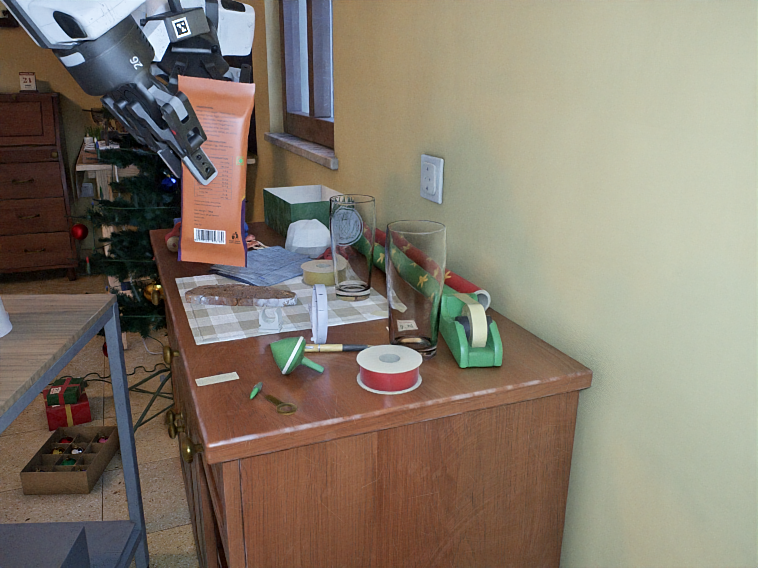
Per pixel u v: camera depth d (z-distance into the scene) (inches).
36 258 139.12
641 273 29.30
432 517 32.13
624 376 31.08
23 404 37.40
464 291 39.83
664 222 27.73
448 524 32.67
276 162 94.41
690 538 28.36
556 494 34.96
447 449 31.19
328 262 45.96
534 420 32.75
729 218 24.75
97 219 76.20
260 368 32.11
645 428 30.15
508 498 33.70
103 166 97.60
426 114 47.59
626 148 29.32
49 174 135.29
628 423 31.18
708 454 26.93
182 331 36.63
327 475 29.03
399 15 50.05
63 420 84.55
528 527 34.91
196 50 30.65
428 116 47.33
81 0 19.37
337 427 27.53
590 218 32.09
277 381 30.77
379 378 29.62
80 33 19.73
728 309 25.24
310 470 28.61
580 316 33.65
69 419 84.88
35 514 68.41
